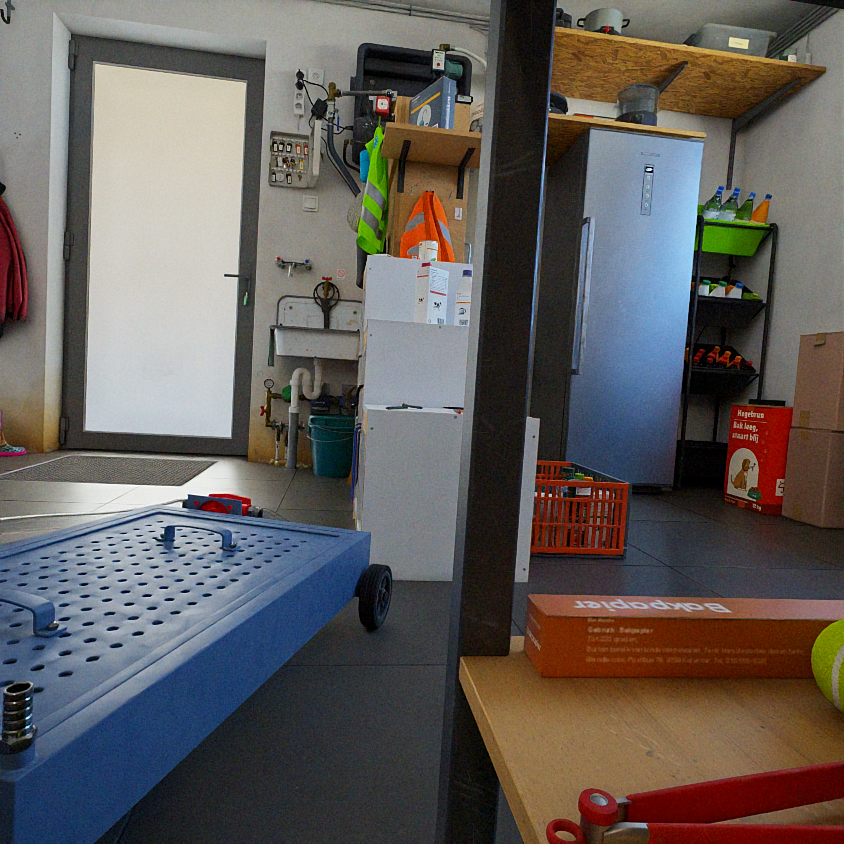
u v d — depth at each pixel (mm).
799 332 3067
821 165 2982
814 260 2994
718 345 3499
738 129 3510
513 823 672
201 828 637
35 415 3143
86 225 3287
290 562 1005
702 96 3287
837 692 362
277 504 2261
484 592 429
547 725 348
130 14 3071
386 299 2067
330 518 2088
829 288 2892
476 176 3365
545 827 266
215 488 2498
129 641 680
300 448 3339
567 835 262
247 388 3462
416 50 3104
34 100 3039
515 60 406
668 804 258
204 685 668
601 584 1543
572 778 301
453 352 1783
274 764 749
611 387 2911
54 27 3042
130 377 3389
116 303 3352
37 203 3074
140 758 570
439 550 1484
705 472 3289
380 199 2449
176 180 3349
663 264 2903
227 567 959
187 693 637
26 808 448
